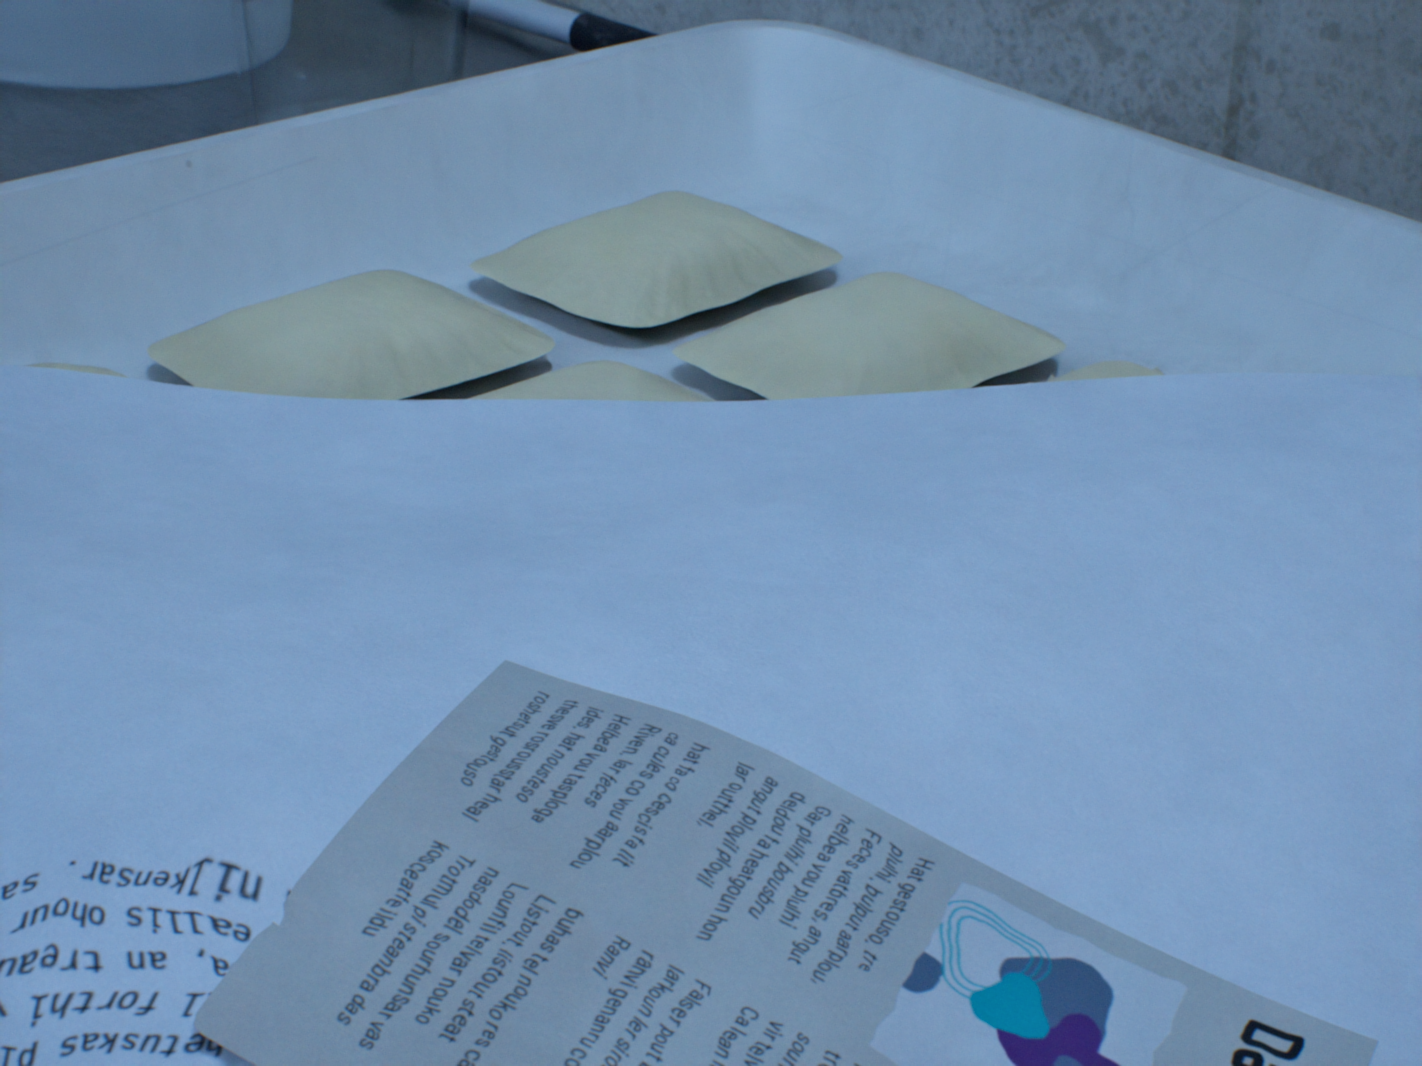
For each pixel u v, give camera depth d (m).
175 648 0.417
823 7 0.883
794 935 0.387
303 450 0.514
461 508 0.486
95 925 0.369
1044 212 0.644
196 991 0.363
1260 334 0.609
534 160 0.651
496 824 0.387
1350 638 0.455
